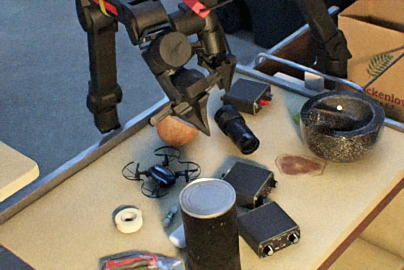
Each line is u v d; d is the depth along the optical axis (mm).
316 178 1557
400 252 1852
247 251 1395
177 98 1291
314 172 1575
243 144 1614
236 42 3868
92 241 1456
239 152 1658
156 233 1459
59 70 3784
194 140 1712
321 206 1482
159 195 1545
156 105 1806
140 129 1774
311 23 1756
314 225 1438
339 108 1647
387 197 1558
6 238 1486
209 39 1579
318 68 2367
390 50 1991
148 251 1418
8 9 4478
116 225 1489
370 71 2078
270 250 1353
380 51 2017
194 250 1262
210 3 1533
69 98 3544
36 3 4516
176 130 1645
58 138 3267
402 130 1665
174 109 1300
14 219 1533
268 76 1900
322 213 1465
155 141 1722
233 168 1543
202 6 1528
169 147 1648
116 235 1464
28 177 1313
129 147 1712
